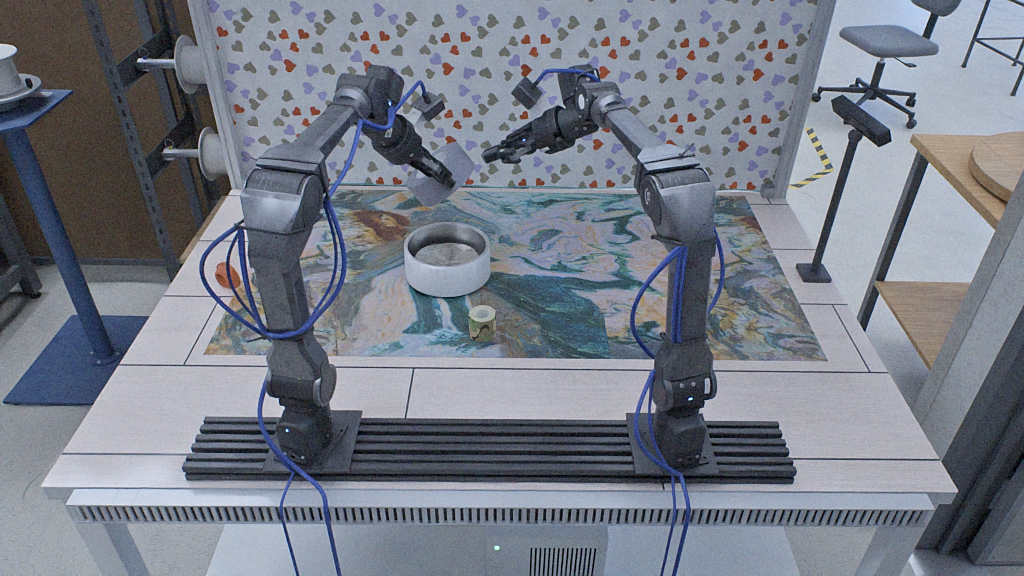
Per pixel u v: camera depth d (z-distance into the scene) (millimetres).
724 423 1217
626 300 1531
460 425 1205
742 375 1357
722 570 1752
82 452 1172
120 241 2883
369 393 1294
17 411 2421
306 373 1044
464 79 1744
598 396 1303
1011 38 5286
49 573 1959
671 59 1719
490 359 1374
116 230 2854
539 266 1622
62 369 2548
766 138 1839
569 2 1641
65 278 2378
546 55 1711
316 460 1119
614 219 1793
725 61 1720
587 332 1444
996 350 1747
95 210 2801
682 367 1059
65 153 2663
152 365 1337
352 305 1493
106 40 1930
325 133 1012
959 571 2029
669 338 1058
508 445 1166
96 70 2485
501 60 1711
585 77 1239
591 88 1177
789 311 1515
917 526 1154
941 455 1963
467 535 1811
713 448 1172
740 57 1716
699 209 985
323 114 1057
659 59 1721
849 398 1316
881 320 2933
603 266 1629
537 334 1435
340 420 1192
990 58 5548
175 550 2024
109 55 1953
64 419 2398
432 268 1477
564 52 1707
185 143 2428
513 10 1647
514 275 1592
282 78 1732
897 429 1258
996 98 4894
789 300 1545
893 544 1249
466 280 1505
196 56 2097
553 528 1628
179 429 1216
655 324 1469
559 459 1146
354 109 1084
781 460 1156
